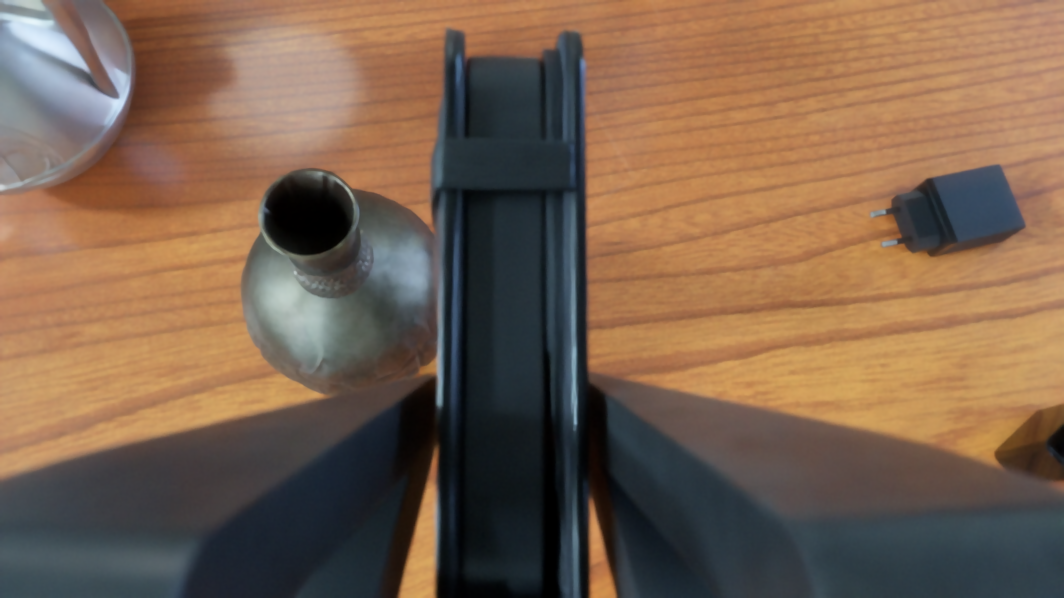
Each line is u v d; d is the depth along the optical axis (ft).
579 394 0.333
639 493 0.288
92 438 1.452
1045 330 1.677
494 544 0.331
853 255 1.685
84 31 1.255
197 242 1.569
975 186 1.663
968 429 1.603
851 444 0.229
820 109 1.775
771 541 0.175
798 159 1.736
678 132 1.728
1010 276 1.704
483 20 1.761
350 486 0.262
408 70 1.711
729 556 0.201
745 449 0.229
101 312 1.515
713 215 1.682
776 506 0.177
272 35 1.706
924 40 1.849
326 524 0.239
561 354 0.344
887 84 1.808
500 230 0.350
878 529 0.164
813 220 1.699
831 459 0.214
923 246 1.649
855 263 1.680
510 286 0.347
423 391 0.370
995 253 1.715
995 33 1.872
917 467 0.202
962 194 1.655
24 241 1.539
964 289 1.686
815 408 1.587
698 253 1.655
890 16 1.859
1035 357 1.658
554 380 0.341
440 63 1.723
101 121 1.423
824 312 1.644
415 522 0.363
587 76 1.746
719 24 1.812
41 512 0.174
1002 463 1.580
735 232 1.675
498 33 1.755
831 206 1.712
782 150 1.738
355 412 0.297
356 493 0.269
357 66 1.703
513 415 0.338
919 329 1.652
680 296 1.626
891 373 1.621
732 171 1.714
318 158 1.639
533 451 0.337
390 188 1.635
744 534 0.190
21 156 1.363
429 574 1.440
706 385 1.580
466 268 0.347
